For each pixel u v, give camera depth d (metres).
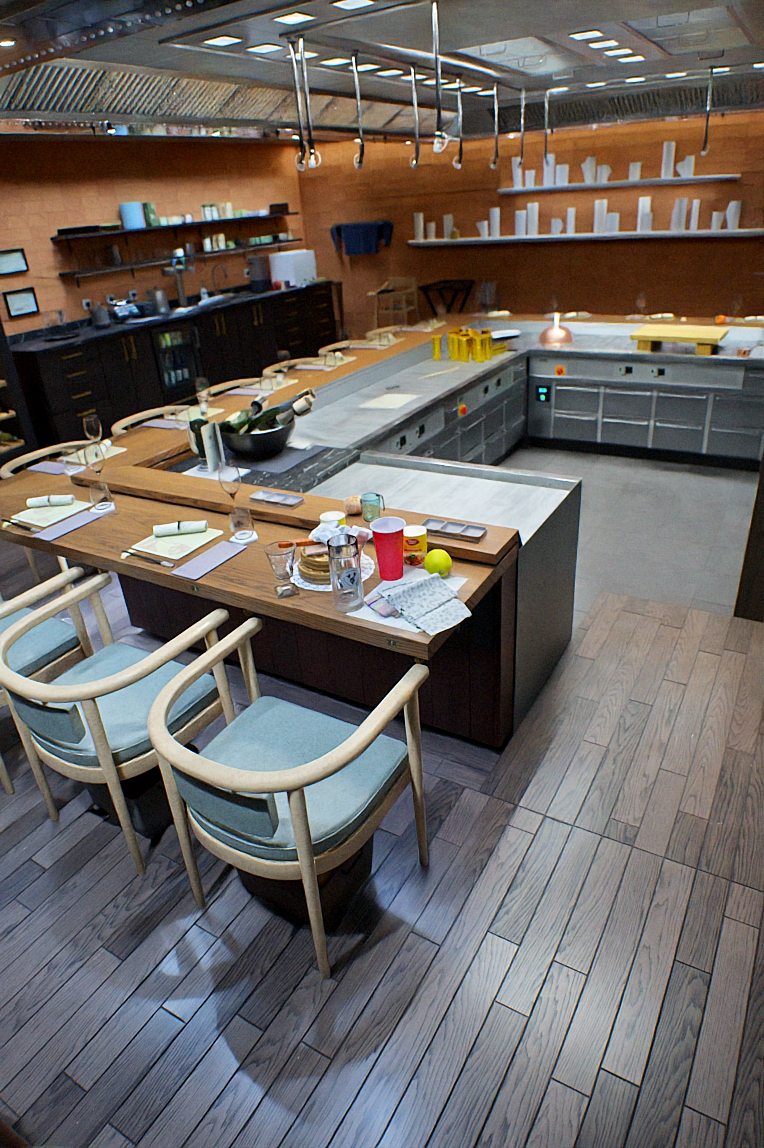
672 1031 1.539
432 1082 1.490
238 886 1.987
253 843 1.578
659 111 4.610
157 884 2.011
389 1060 1.539
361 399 3.981
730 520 3.838
